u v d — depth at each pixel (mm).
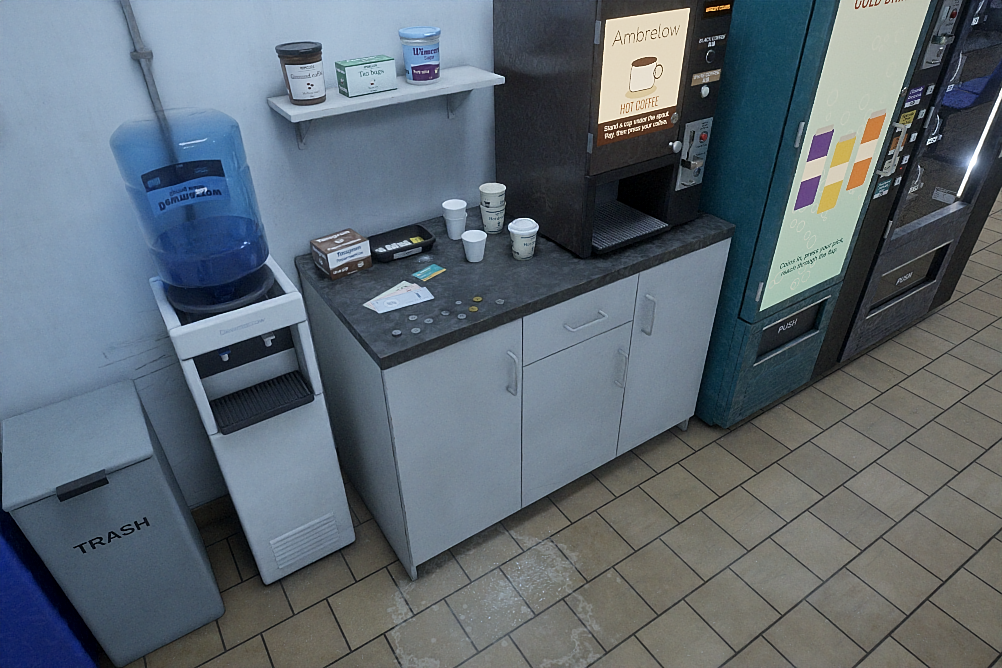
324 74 1709
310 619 1906
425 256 1888
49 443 1555
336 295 1715
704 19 1646
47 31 1356
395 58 1794
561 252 1888
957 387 2708
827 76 1737
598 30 1486
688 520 2171
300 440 1782
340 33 1682
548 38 1645
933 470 2329
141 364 1810
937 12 1885
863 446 2437
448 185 2090
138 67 1474
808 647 1798
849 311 2561
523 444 1948
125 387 1728
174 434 1973
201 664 1801
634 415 2227
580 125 1650
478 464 1873
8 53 1338
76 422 1616
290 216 1845
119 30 1422
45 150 1452
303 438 1784
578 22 1534
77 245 1579
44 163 1463
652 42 1590
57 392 1720
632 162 1753
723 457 2407
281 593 1980
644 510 2210
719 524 2154
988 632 1821
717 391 2411
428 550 1939
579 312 1796
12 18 1316
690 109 1780
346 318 1620
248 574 2039
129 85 1481
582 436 2108
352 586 1994
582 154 1681
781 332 2367
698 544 2090
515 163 1964
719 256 2049
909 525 2132
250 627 1889
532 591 1964
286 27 1604
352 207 1939
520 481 2034
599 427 2139
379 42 1749
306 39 1643
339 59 1712
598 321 1798
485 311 1630
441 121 1966
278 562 1959
